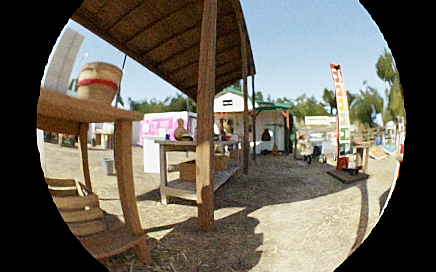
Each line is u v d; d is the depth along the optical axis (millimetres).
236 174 3138
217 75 6318
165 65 4754
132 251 608
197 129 1174
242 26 3542
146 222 1088
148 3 2336
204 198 1115
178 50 4270
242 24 3589
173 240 888
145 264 516
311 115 24317
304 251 638
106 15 2013
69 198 318
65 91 310
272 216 1307
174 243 849
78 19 1253
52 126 452
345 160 2500
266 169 3903
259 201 1754
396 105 5667
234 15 3436
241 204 1691
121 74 633
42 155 439
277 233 976
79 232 262
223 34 4056
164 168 1620
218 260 690
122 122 584
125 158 583
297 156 6449
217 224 1209
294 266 507
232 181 2806
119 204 1312
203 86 1193
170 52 4240
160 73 4700
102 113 448
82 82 467
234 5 2792
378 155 2681
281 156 6857
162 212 1362
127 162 592
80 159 688
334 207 1167
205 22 1255
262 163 4992
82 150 696
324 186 1947
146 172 3169
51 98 206
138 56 3640
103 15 1951
